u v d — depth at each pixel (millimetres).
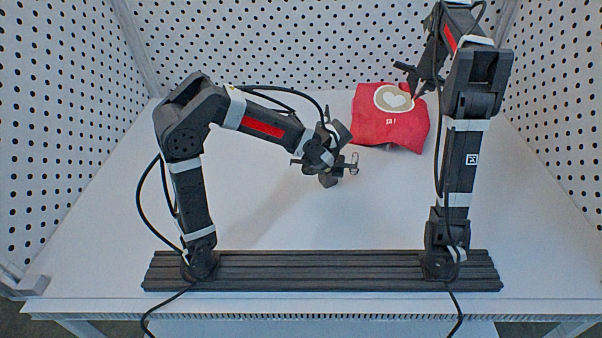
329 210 867
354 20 1154
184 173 516
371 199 892
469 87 542
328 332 1238
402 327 1243
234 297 696
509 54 503
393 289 685
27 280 703
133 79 1219
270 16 1149
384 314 671
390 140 1001
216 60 1267
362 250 738
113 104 1097
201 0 1116
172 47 1233
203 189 558
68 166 894
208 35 1199
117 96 1119
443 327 1239
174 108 482
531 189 900
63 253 793
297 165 1006
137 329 1484
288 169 994
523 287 692
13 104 734
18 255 742
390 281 680
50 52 839
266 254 741
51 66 841
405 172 967
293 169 993
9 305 1589
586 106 816
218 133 1146
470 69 516
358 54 1241
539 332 1420
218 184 955
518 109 1090
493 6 1114
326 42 1210
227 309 680
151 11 1144
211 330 1258
